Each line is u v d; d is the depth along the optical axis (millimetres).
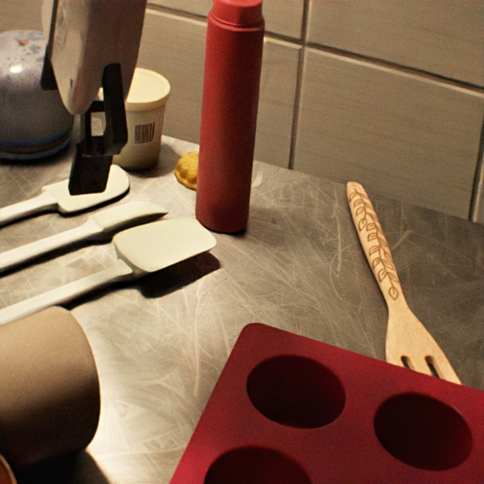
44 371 659
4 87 1001
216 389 705
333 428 687
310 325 874
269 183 1061
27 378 652
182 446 738
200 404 777
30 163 1037
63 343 674
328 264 953
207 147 950
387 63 1046
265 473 672
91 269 901
